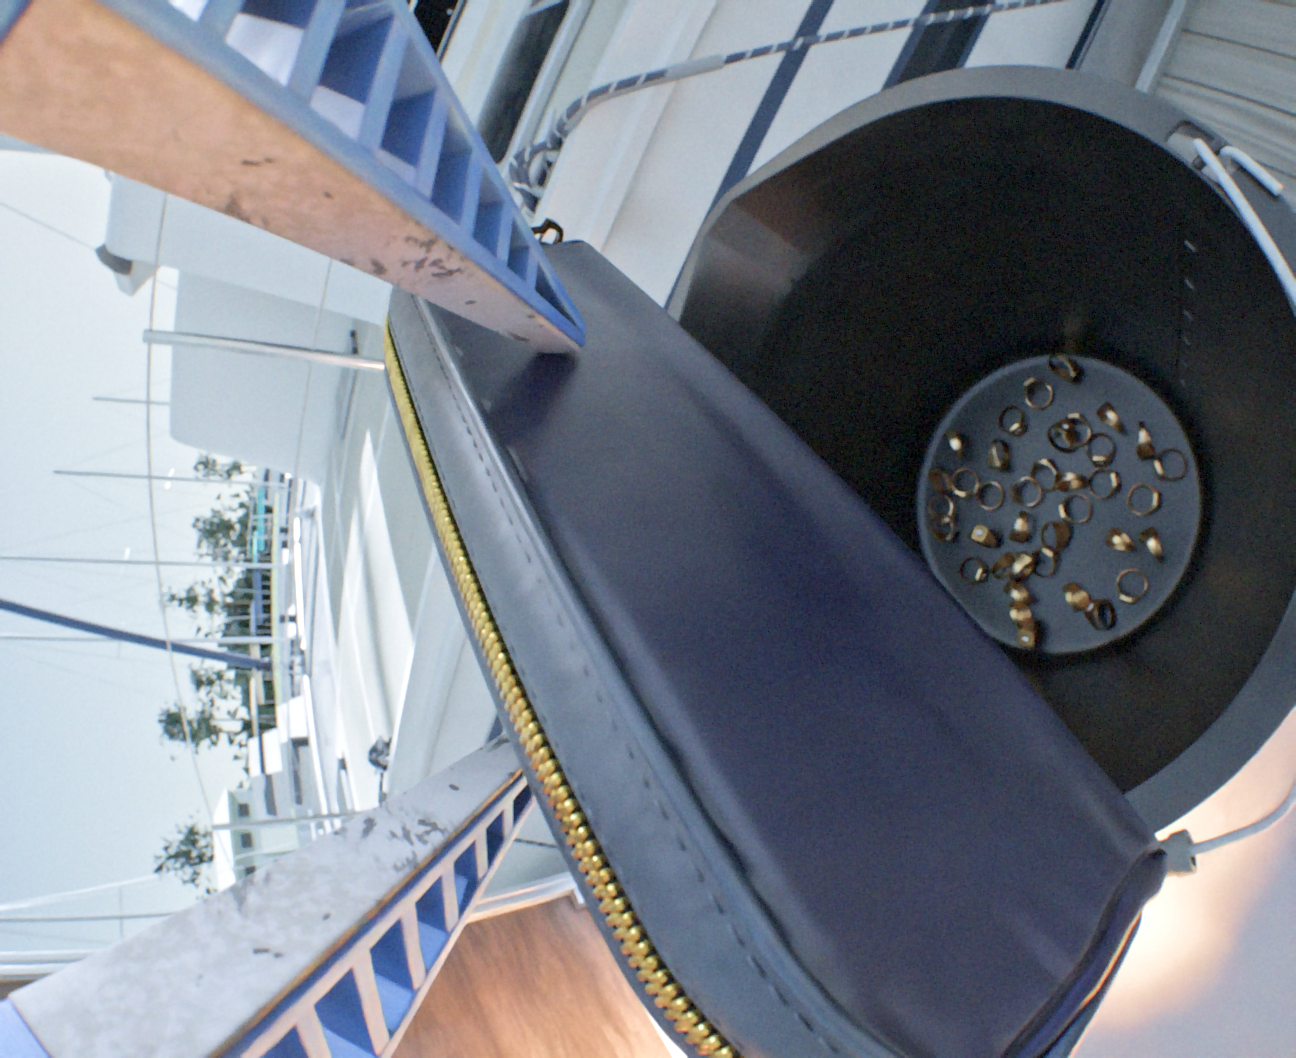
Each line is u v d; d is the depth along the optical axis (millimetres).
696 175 896
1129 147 137
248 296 2814
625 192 843
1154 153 128
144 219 1364
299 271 1620
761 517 78
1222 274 138
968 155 210
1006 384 394
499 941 757
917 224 273
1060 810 55
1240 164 102
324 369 3335
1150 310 229
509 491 66
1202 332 187
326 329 3186
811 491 88
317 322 820
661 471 77
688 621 58
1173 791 123
